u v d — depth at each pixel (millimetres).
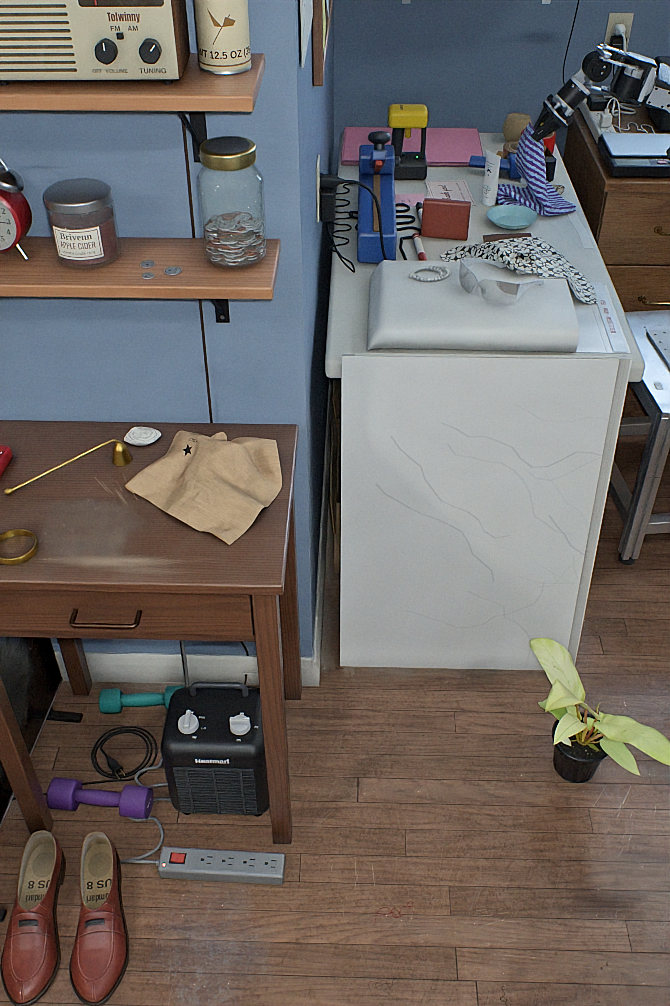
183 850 1784
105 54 1112
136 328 1551
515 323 1762
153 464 1515
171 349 1575
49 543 1418
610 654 2185
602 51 2078
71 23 1105
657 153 2404
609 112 2753
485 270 1914
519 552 1973
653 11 2727
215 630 1434
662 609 2291
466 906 1734
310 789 1920
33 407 1661
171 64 1135
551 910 1728
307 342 1666
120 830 1853
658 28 2755
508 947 1677
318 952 1672
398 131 2357
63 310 1533
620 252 2509
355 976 1640
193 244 1412
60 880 1754
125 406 1653
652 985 1627
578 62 2822
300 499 1780
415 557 1988
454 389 1774
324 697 2095
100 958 1625
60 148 1362
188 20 1246
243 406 1646
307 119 1556
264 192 1395
